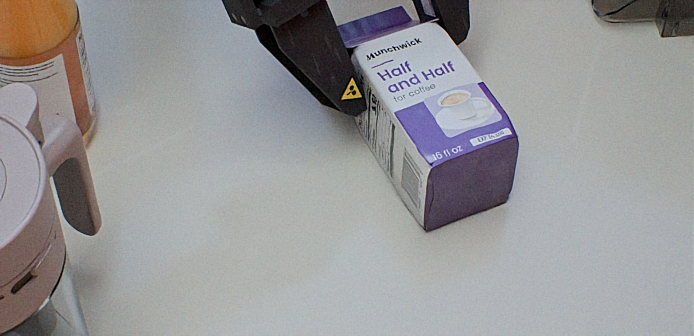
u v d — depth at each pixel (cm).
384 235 69.0
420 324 65.4
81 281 66.7
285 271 67.4
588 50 78.3
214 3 80.3
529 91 76.0
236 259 67.8
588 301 66.5
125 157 72.1
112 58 77.1
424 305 66.2
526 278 67.4
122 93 75.3
